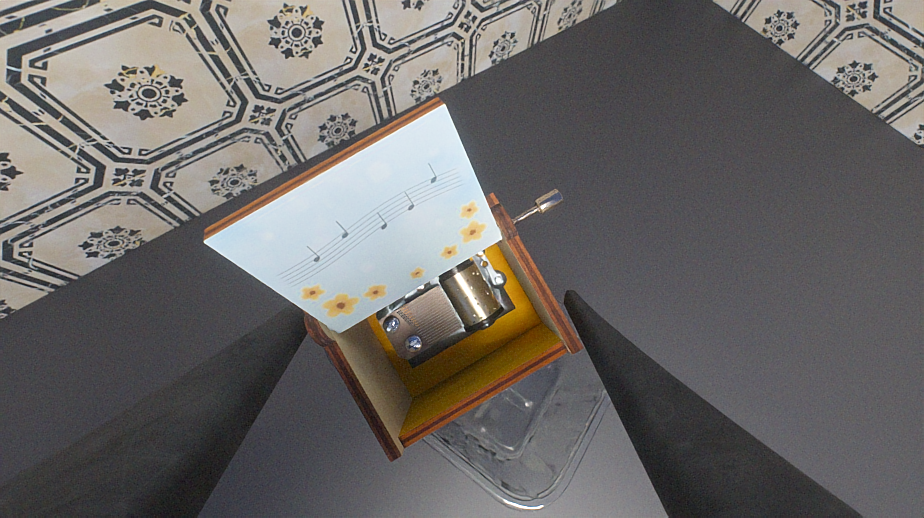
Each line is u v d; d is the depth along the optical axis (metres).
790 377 0.354
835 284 0.397
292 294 0.092
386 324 0.126
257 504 0.295
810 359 0.362
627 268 0.393
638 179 0.441
